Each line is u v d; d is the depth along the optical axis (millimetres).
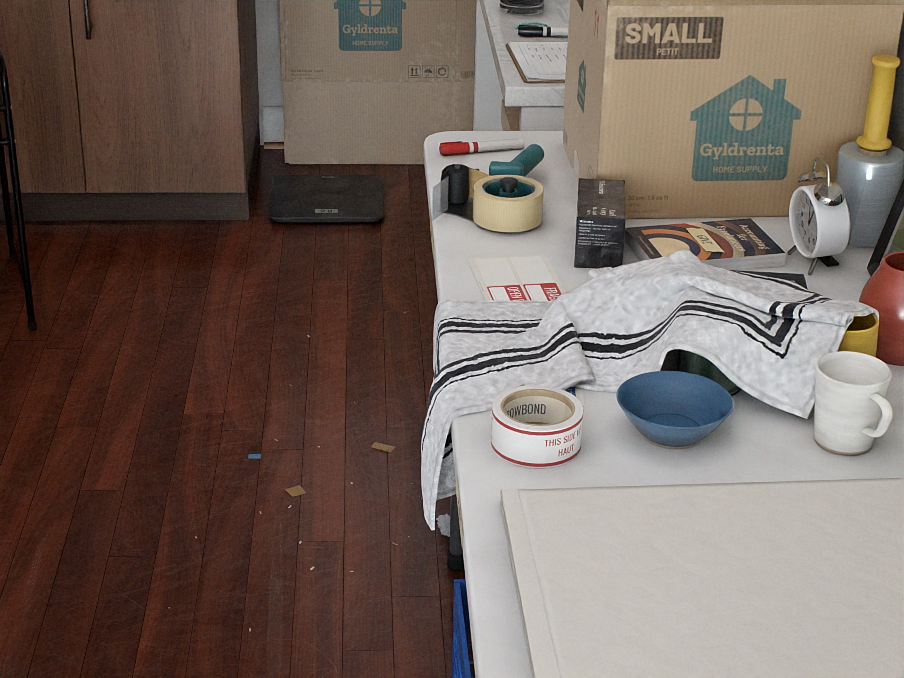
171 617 2689
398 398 3363
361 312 3718
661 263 1983
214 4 3847
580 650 1430
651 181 2323
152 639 2636
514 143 2585
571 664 1412
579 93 2436
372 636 2655
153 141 3997
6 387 3372
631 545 1577
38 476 3068
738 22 2225
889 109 2214
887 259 1962
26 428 3225
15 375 3418
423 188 4401
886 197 2241
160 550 2860
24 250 3517
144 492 3026
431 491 1866
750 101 2279
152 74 3918
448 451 1895
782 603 1498
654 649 1433
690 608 1488
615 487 1669
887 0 2227
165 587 2763
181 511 2971
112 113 3958
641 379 1830
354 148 4533
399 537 2911
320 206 4212
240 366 3474
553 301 2088
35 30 3853
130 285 3821
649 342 1908
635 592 1508
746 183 2338
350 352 3542
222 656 2601
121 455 3141
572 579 1525
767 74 2263
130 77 3918
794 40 2244
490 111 3939
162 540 2887
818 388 1757
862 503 1652
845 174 2246
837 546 1582
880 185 2229
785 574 1539
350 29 4418
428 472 1877
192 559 2837
